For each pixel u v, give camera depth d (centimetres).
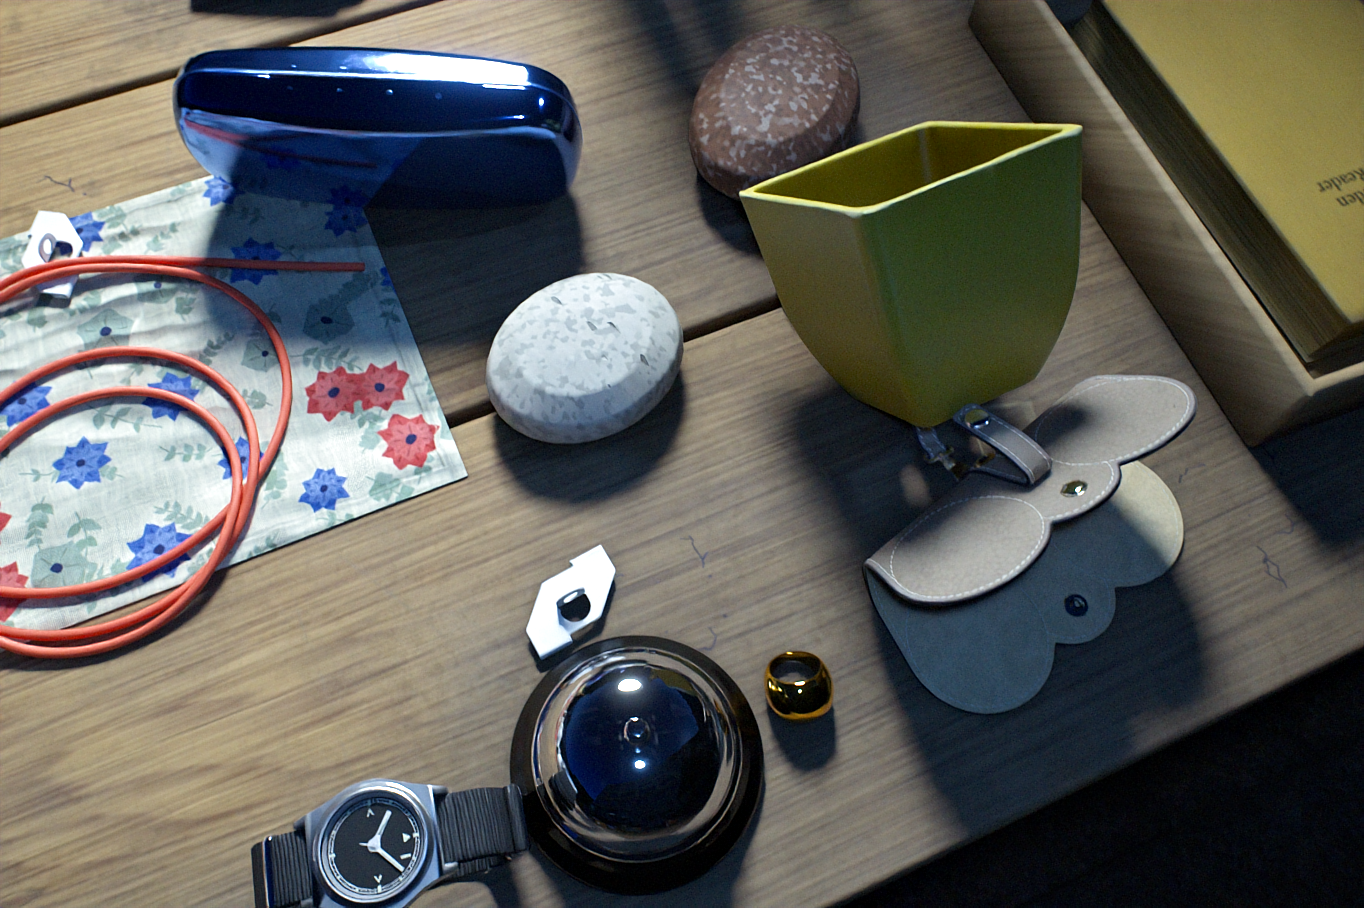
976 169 34.3
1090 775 37.4
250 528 40.4
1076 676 38.9
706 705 34.3
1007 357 38.1
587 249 46.2
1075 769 37.5
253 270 45.2
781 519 41.2
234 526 39.9
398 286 45.2
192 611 39.1
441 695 38.0
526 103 40.7
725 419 42.9
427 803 32.1
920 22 52.2
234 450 41.2
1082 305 45.6
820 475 42.0
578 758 33.2
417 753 37.2
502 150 41.9
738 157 44.8
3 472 41.1
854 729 37.9
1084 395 39.8
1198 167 46.7
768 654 38.9
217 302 44.5
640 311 41.5
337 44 50.8
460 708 37.9
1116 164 45.0
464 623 39.1
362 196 44.9
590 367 40.3
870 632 39.4
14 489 40.8
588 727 33.4
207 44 50.6
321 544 40.3
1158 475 42.3
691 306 45.1
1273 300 44.7
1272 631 39.7
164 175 47.3
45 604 39.0
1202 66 46.3
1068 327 45.1
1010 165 34.8
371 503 40.9
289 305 44.5
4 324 43.8
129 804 36.3
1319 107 45.5
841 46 47.8
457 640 38.9
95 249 45.4
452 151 41.7
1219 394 43.4
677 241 46.5
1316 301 43.1
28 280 43.7
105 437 41.8
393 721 37.6
